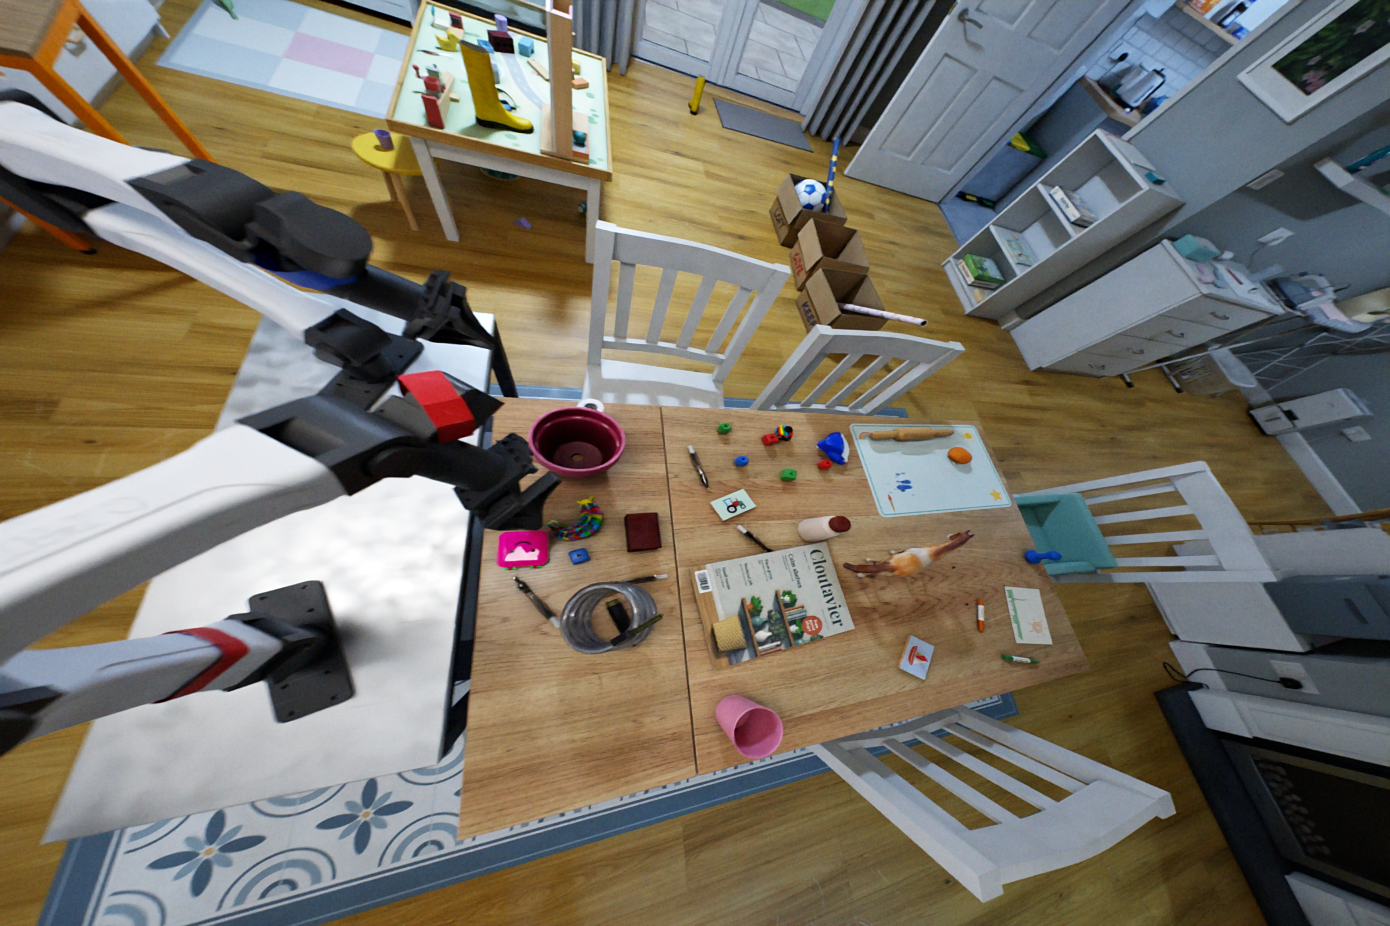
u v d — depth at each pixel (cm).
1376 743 143.7
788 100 316.8
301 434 26.8
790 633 71.1
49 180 38.2
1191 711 183.5
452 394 33.9
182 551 22.8
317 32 196.6
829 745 80.9
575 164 141.5
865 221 287.2
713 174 252.6
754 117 299.1
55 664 24.4
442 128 130.0
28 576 18.0
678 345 112.0
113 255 128.8
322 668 49.8
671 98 275.0
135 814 41.6
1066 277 247.6
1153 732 178.0
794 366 93.4
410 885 93.3
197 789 43.5
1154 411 303.1
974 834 57.6
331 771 47.1
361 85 191.0
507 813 50.8
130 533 20.2
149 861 83.7
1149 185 189.3
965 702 76.6
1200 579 108.0
